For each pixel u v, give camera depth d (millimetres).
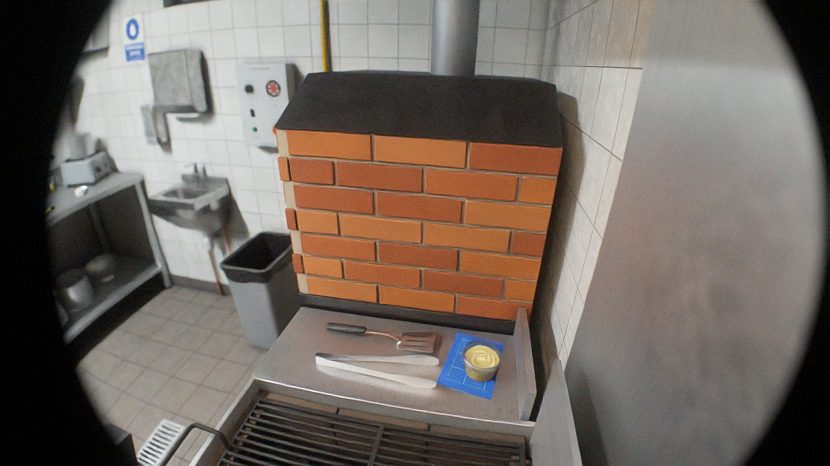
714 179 308
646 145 462
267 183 1988
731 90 284
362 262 938
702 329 303
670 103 400
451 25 995
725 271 281
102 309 1861
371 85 888
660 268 398
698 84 340
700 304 312
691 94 354
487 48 1533
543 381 950
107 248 2403
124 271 2247
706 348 292
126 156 2066
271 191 2006
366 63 1635
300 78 1708
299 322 960
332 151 813
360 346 892
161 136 1898
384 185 830
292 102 864
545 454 563
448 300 944
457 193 811
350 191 850
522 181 778
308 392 739
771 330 216
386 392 768
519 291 899
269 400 729
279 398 747
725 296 277
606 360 524
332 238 916
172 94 1698
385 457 635
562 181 978
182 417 1516
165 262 2400
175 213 1812
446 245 874
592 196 705
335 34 1597
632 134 511
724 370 262
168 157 2018
